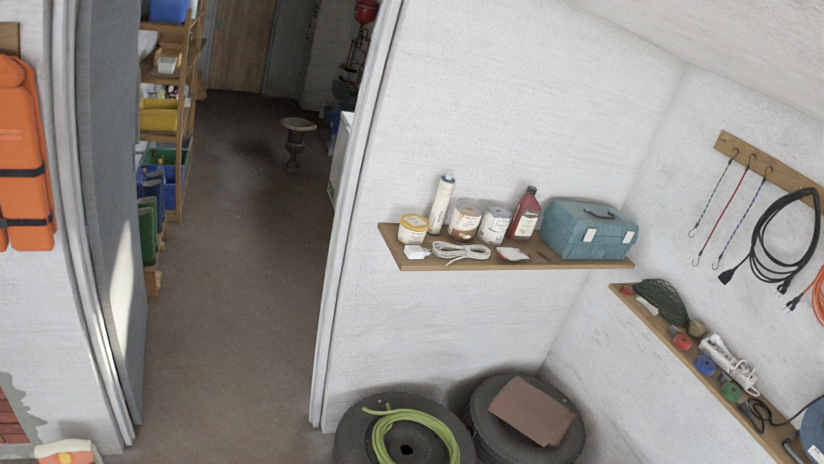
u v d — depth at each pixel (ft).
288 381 7.561
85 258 3.823
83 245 3.743
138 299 6.522
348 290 5.509
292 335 8.526
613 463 7.063
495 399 7.057
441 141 4.906
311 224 12.187
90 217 3.844
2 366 3.580
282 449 6.401
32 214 2.878
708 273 5.710
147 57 9.124
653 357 6.475
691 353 5.281
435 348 6.934
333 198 13.067
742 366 5.084
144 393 6.131
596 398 7.448
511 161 5.512
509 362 8.122
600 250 6.111
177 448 5.654
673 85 5.980
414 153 4.841
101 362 4.433
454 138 4.958
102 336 4.382
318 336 6.052
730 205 5.410
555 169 5.917
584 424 7.672
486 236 5.508
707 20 2.309
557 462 6.524
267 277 9.698
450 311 6.595
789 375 4.698
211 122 16.099
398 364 6.759
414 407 6.605
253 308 8.736
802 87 2.854
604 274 7.333
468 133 5.002
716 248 5.603
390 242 4.843
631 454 6.751
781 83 3.243
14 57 2.277
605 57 5.192
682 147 6.004
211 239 10.088
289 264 10.372
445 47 4.269
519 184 5.788
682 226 6.056
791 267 4.719
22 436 4.144
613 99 5.649
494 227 5.433
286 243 11.039
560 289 7.527
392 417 6.119
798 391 4.585
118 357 4.892
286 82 21.061
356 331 5.969
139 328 6.444
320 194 13.836
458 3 4.042
